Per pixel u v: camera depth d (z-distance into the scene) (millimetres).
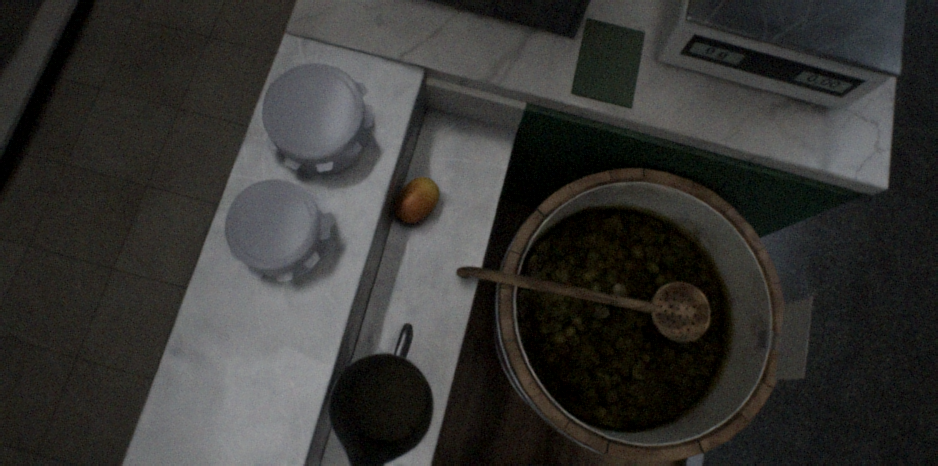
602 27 788
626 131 790
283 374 664
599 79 769
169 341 666
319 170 685
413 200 771
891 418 1580
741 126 768
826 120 777
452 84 794
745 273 856
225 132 1676
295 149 668
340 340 677
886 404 1588
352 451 638
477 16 787
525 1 724
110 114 1672
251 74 1723
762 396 776
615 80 770
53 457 1450
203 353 665
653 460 749
